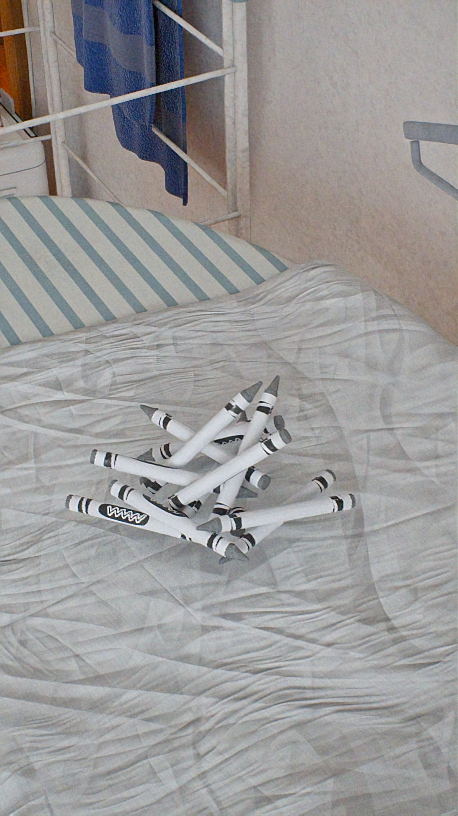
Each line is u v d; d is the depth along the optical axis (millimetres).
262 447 739
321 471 822
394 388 886
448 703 677
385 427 854
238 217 1416
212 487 752
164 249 1038
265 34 1454
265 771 647
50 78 1845
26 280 1008
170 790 641
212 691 688
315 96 1394
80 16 1643
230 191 1418
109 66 1591
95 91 1616
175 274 1009
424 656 703
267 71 1474
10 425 865
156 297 985
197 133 1692
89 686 692
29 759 650
